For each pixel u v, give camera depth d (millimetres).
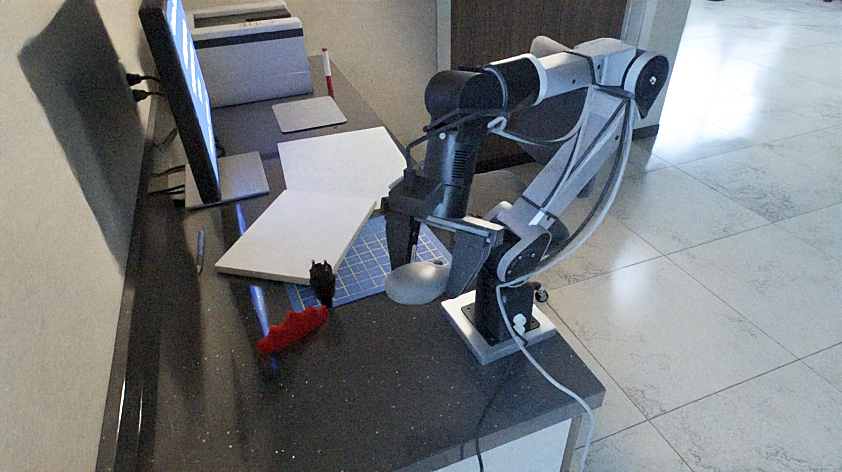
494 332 745
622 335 1765
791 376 1603
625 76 623
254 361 754
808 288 1925
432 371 726
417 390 701
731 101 3428
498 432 650
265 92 1628
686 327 1785
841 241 2150
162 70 800
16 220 526
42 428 477
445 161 542
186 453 637
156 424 672
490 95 524
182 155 1332
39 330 516
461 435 643
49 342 530
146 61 1619
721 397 1549
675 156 2821
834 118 3145
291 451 633
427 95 558
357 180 1190
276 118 1506
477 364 734
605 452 1416
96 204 786
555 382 694
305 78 1649
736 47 4395
